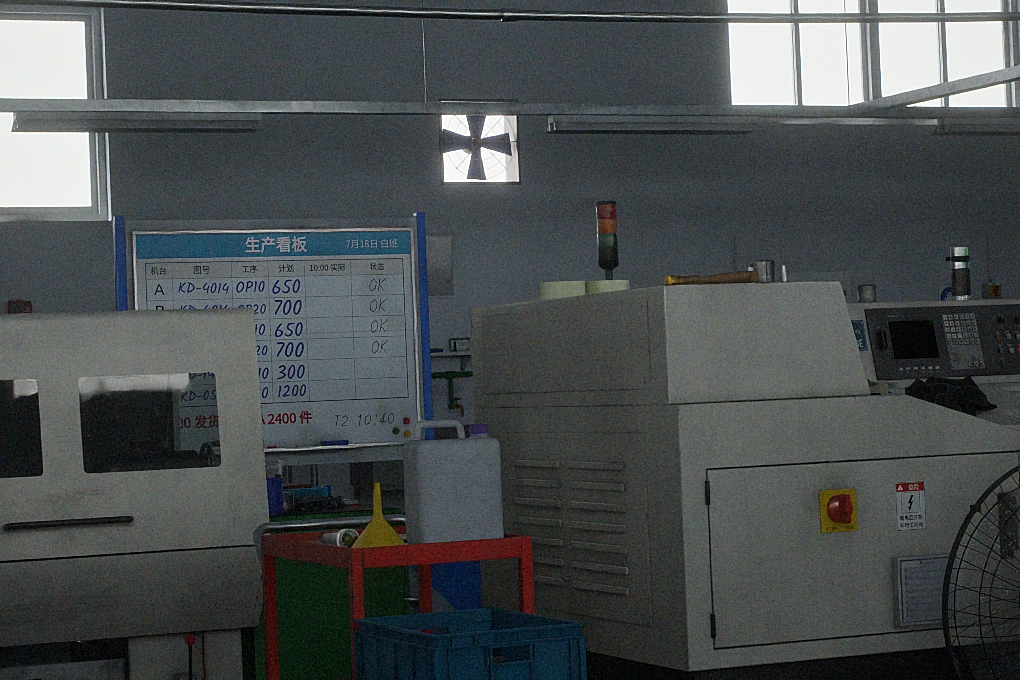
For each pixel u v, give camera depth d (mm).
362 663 4787
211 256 9974
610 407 5260
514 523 5767
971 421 5240
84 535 5888
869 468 5136
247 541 6044
